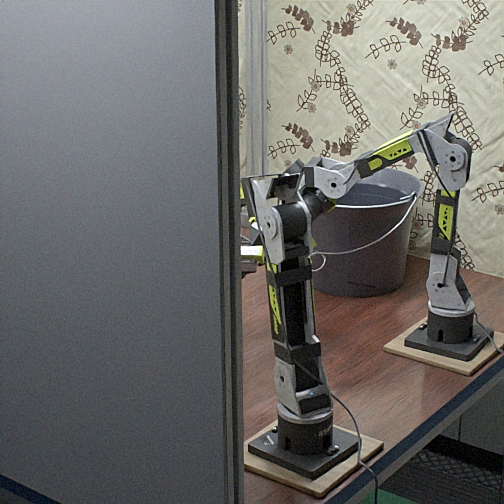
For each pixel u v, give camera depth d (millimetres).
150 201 1520
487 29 2548
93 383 1705
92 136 1550
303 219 1875
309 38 2844
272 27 2902
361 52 2766
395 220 2559
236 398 1578
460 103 2646
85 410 1736
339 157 2898
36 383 1791
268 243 1898
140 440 1679
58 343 1727
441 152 2206
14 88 1617
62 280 1677
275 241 1877
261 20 2897
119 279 1602
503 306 2562
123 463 1719
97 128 1540
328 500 1858
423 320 2470
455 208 2296
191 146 1448
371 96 2787
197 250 1495
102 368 1682
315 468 1897
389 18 2691
